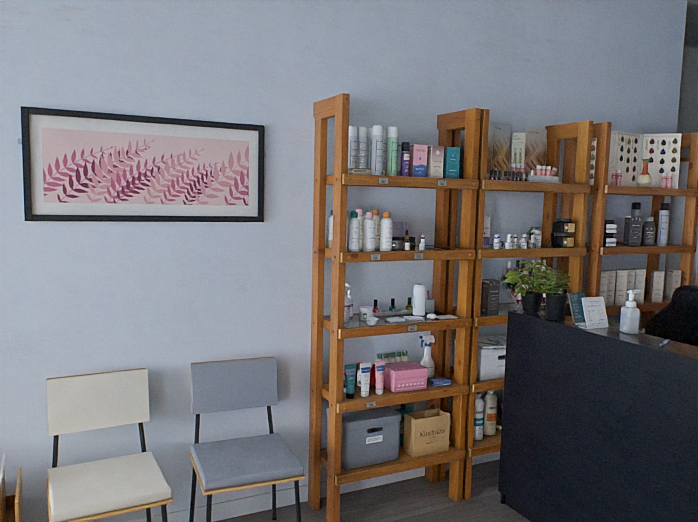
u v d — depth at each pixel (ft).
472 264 10.207
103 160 8.480
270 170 9.628
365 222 9.360
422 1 10.520
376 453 9.854
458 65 10.999
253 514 10.071
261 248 9.705
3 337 8.204
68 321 8.546
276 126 9.592
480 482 11.419
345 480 9.479
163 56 8.721
